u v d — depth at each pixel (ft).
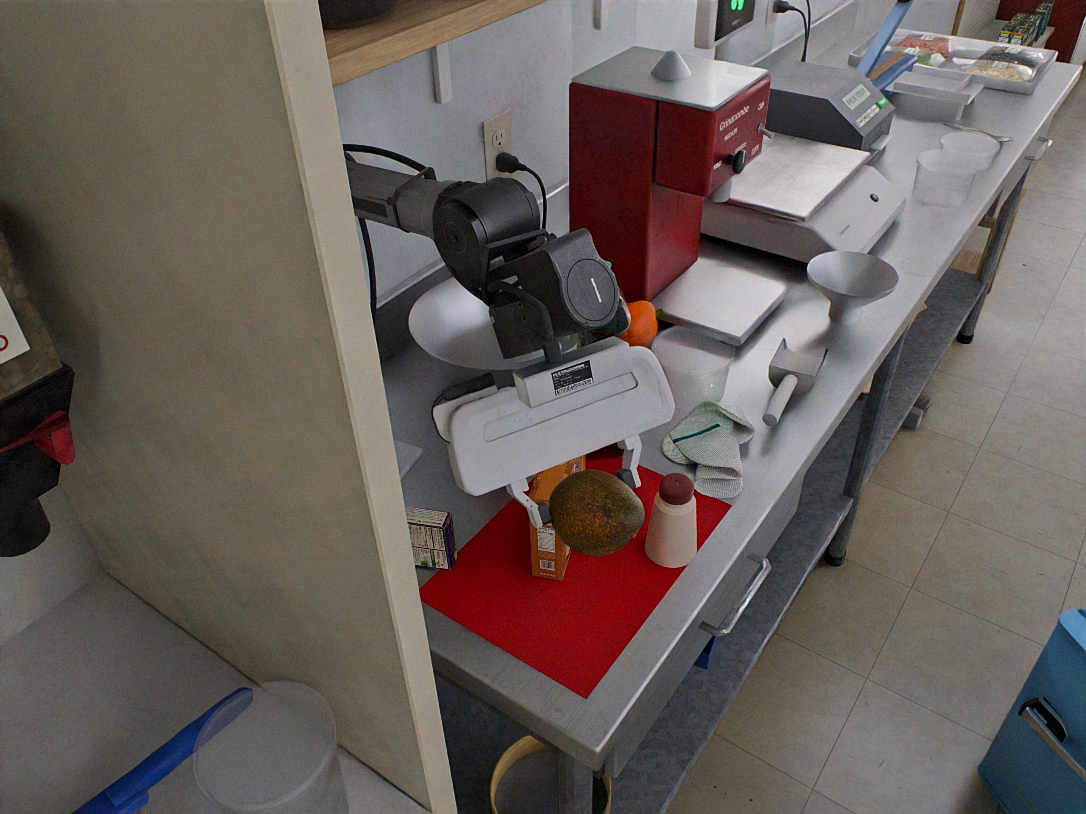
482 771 5.028
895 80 7.127
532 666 3.063
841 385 4.262
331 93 1.414
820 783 5.707
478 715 5.307
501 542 3.517
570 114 4.321
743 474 3.793
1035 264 10.744
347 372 1.682
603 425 2.465
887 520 7.498
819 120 5.860
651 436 4.003
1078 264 10.720
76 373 2.533
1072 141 13.599
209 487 2.394
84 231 2.008
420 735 2.472
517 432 2.390
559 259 2.163
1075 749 4.784
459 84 4.353
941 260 5.168
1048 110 6.943
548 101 5.019
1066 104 14.799
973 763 5.788
